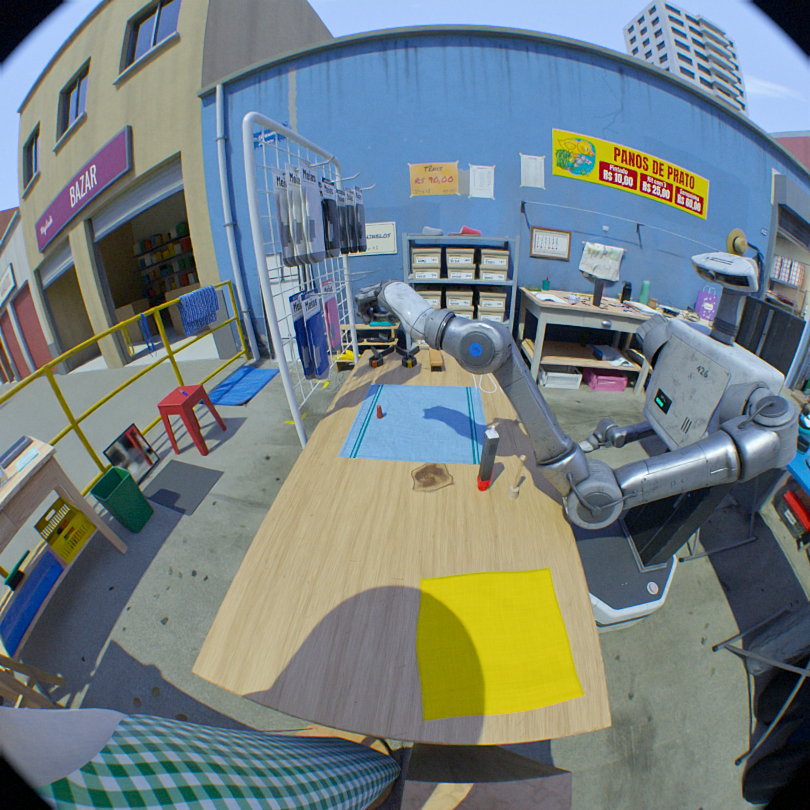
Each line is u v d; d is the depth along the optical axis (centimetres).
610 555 80.8
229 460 170.1
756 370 28.8
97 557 94.3
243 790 7.3
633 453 157.8
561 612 33.6
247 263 262.0
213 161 196.4
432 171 200.8
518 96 148.0
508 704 23.7
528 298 229.6
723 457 29.4
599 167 170.5
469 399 85.7
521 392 44.5
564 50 107.2
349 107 169.6
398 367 106.8
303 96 161.7
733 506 105.1
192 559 107.6
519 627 32.9
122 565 95.3
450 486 57.8
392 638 33.1
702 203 154.5
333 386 249.7
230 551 114.4
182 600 88.9
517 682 26.1
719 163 120.7
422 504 54.2
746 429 27.3
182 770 5.9
